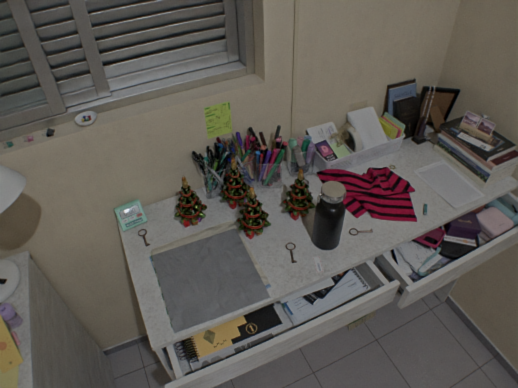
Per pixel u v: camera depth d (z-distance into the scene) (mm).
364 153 1181
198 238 1004
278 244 986
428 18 1116
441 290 1633
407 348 1510
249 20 952
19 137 879
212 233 1016
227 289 886
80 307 1279
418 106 1260
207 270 928
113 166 986
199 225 1044
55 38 815
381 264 1006
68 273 1154
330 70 1091
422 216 1038
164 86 973
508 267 1278
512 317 1319
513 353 1357
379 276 939
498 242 987
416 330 1567
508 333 1357
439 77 1316
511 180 1136
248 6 926
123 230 1028
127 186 1046
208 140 1068
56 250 1076
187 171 1106
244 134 1109
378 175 1163
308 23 960
